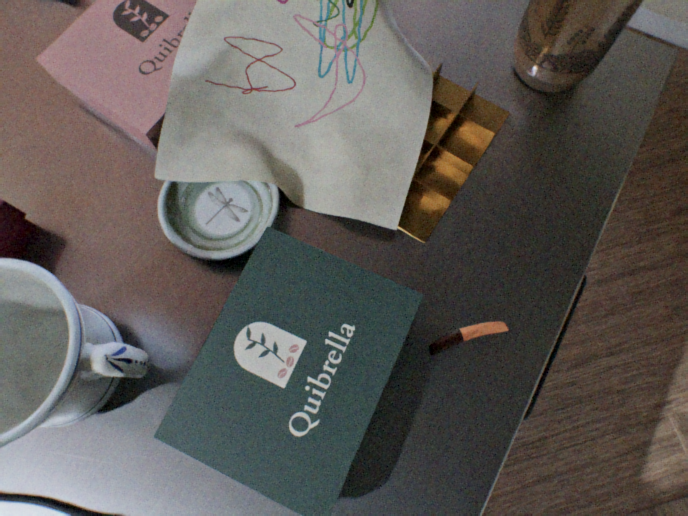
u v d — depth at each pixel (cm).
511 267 39.3
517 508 115.0
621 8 33.9
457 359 37.3
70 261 40.5
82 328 29.2
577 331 126.6
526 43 40.4
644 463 117.1
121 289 39.7
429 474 35.1
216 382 32.6
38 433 36.6
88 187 42.4
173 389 37.3
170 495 35.1
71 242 41.0
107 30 41.3
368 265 39.7
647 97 43.5
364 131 41.1
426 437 35.8
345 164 40.7
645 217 135.2
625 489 115.6
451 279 39.2
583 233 40.0
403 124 41.1
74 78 40.0
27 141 43.9
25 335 36.1
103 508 35.0
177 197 40.5
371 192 39.5
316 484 30.7
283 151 42.1
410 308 33.8
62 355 36.0
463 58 45.3
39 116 44.6
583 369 123.8
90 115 44.5
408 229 40.3
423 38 46.0
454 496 34.6
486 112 43.3
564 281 38.9
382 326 33.4
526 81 43.6
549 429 119.9
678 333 125.8
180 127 39.9
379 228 40.6
